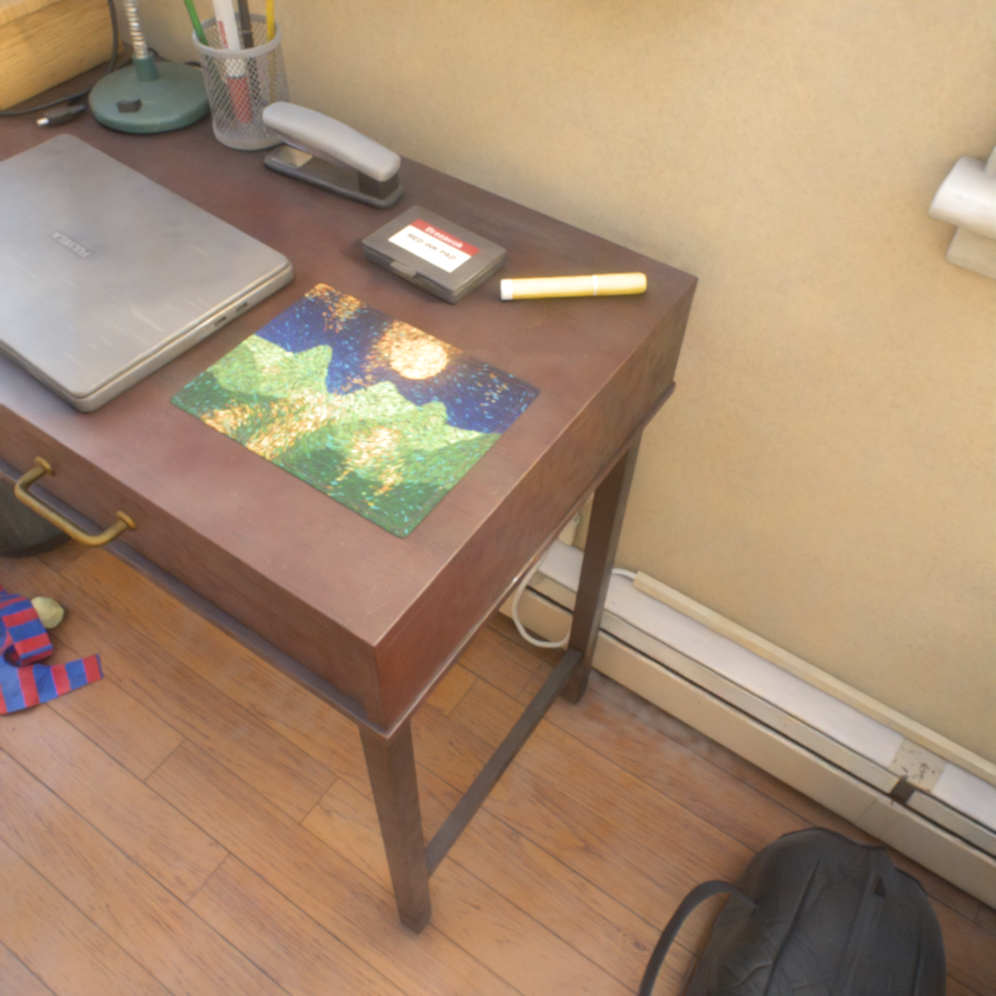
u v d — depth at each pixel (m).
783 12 0.693
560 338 0.740
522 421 0.681
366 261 0.798
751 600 1.177
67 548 1.556
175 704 1.380
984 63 0.638
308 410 0.682
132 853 1.241
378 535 0.611
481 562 0.657
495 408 0.687
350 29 0.948
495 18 0.840
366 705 0.643
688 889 1.229
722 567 1.168
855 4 0.661
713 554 1.161
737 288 0.879
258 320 0.746
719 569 1.174
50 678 1.394
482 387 0.701
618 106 0.826
